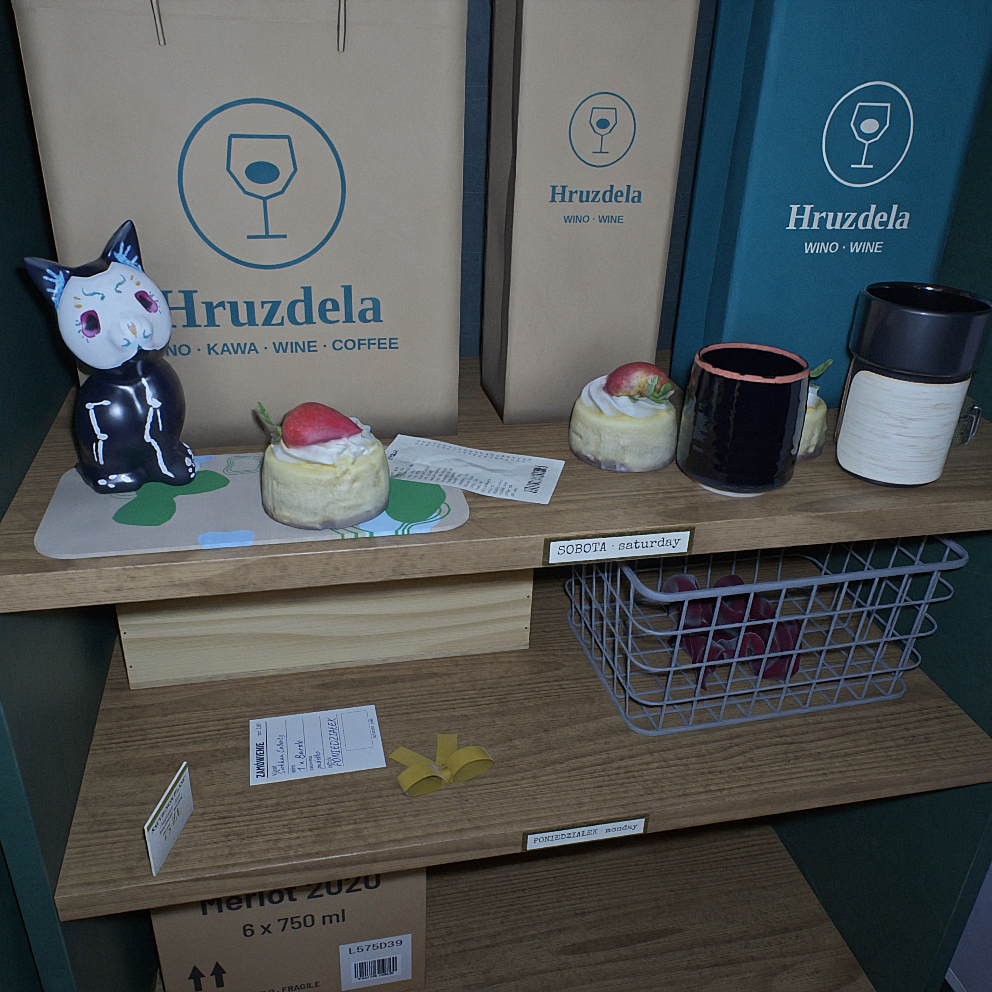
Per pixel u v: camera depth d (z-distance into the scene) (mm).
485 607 840
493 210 712
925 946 888
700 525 583
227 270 601
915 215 708
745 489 598
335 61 560
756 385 568
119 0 523
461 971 974
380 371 656
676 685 831
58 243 573
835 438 674
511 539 557
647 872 1099
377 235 614
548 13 587
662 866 1108
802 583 715
